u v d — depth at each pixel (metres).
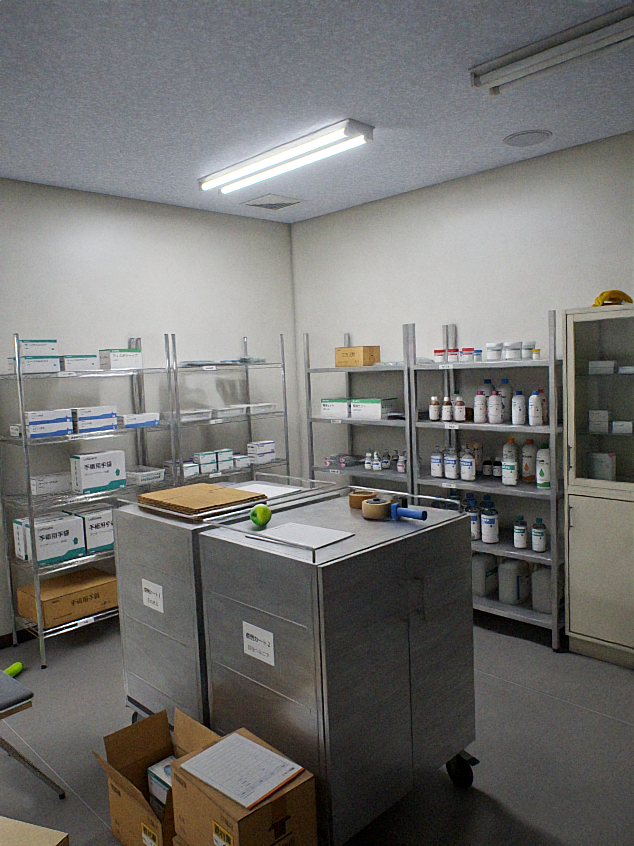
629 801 2.290
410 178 4.109
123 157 3.470
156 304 4.446
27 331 3.853
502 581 3.777
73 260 4.033
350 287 4.874
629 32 2.231
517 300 3.927
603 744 2.630
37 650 3.766
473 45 2.388
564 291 3.716
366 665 1.964
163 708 2.554
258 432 5.111
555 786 2.387
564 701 2.970
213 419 4.255
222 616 2.184
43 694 3.242
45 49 2.282
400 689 2.085
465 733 2.365
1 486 3.743
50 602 3.575
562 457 3.816
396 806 2.318
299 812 1.782
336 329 5.016
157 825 1.989
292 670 1.946
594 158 3.530
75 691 3.260
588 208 3.577
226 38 2.261
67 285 4.012
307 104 2.868
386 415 4.345
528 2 2.111
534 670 3.274
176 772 1.879
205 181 3.908
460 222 4.156
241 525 2.319
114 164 3.580
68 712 3.060
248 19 2.143
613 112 3.118
